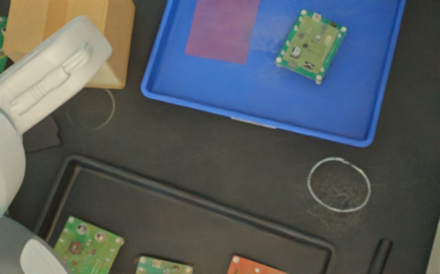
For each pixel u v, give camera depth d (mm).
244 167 834
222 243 811
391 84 843
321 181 822
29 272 398
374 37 856
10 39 789
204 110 833
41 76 503
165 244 817
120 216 830
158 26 890
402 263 790
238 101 852
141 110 864
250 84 856
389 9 864
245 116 824
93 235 813
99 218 832
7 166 457
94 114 868
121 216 830
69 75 488
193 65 869
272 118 843
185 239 816
